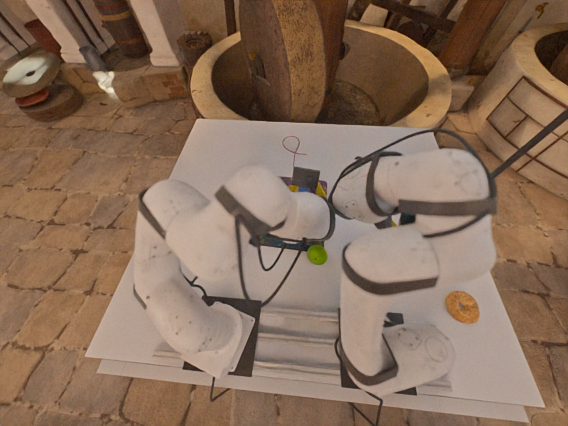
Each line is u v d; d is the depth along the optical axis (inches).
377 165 14.14
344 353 12.89
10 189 79.14
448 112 99.33
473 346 23.20
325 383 21.94
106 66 104.90
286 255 28.86
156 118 100.24
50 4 87.31
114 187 79.04
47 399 47.80
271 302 25.81
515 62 77.53
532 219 69.60
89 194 77.48
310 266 28.03
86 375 49.93
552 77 70.14
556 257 62.99
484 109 88.77
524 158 77.08
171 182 11.96
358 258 9.85
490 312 24.91
